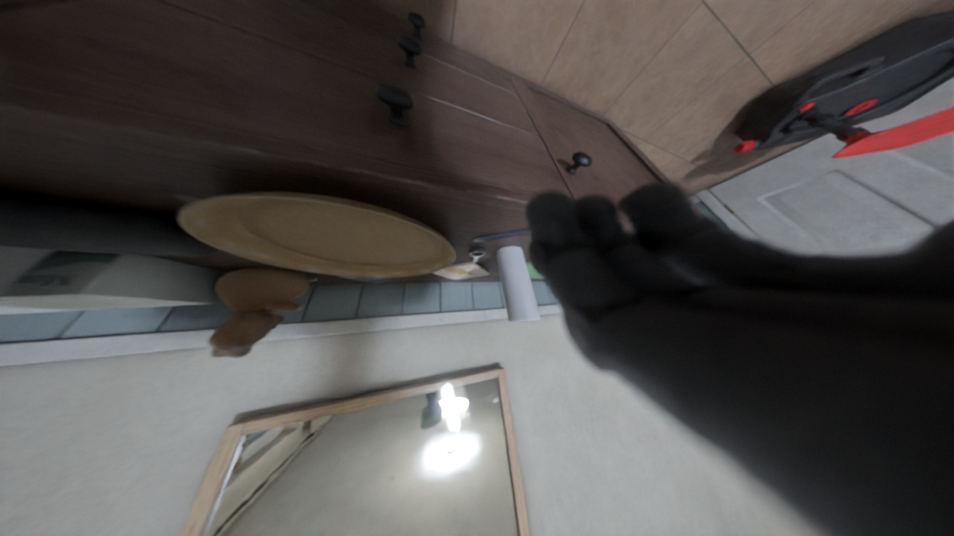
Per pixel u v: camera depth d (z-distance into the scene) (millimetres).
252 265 279
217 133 106
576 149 378
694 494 481
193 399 293
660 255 52
